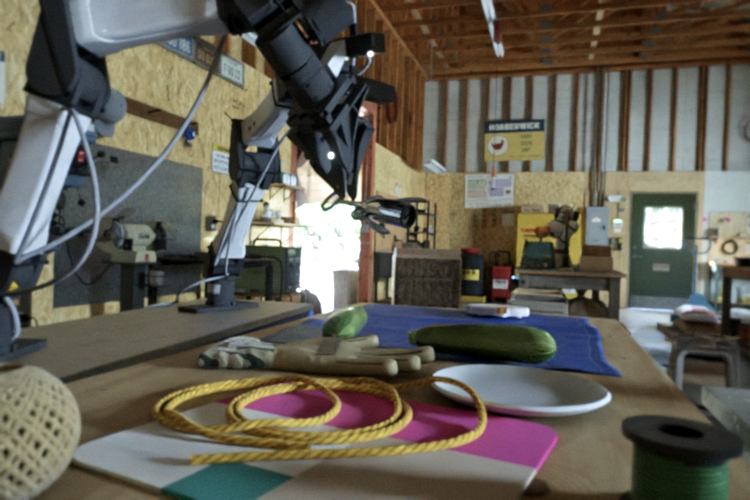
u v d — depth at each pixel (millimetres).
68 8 694
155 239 3203
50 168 688
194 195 4057
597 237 10208
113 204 730
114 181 3315
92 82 728
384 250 8639
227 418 451
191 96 3987
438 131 11278
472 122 11077
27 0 2735
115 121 3145
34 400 298
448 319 1124
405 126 9869
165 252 3775
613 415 518
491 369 634
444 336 752
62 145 692
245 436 421
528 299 3351
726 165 9713
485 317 1197
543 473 379
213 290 1321
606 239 10167
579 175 10409
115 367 753
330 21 705
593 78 10416
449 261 6336
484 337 727
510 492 340
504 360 727
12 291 730
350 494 330
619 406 549
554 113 10548
